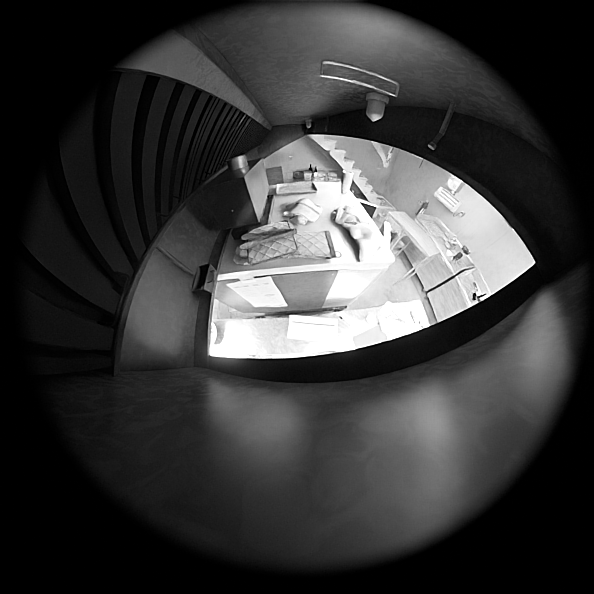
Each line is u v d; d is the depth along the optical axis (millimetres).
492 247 696
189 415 59
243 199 358
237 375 235
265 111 366
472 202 813
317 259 499
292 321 836
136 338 135
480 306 84
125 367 87
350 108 302
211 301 388
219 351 877
